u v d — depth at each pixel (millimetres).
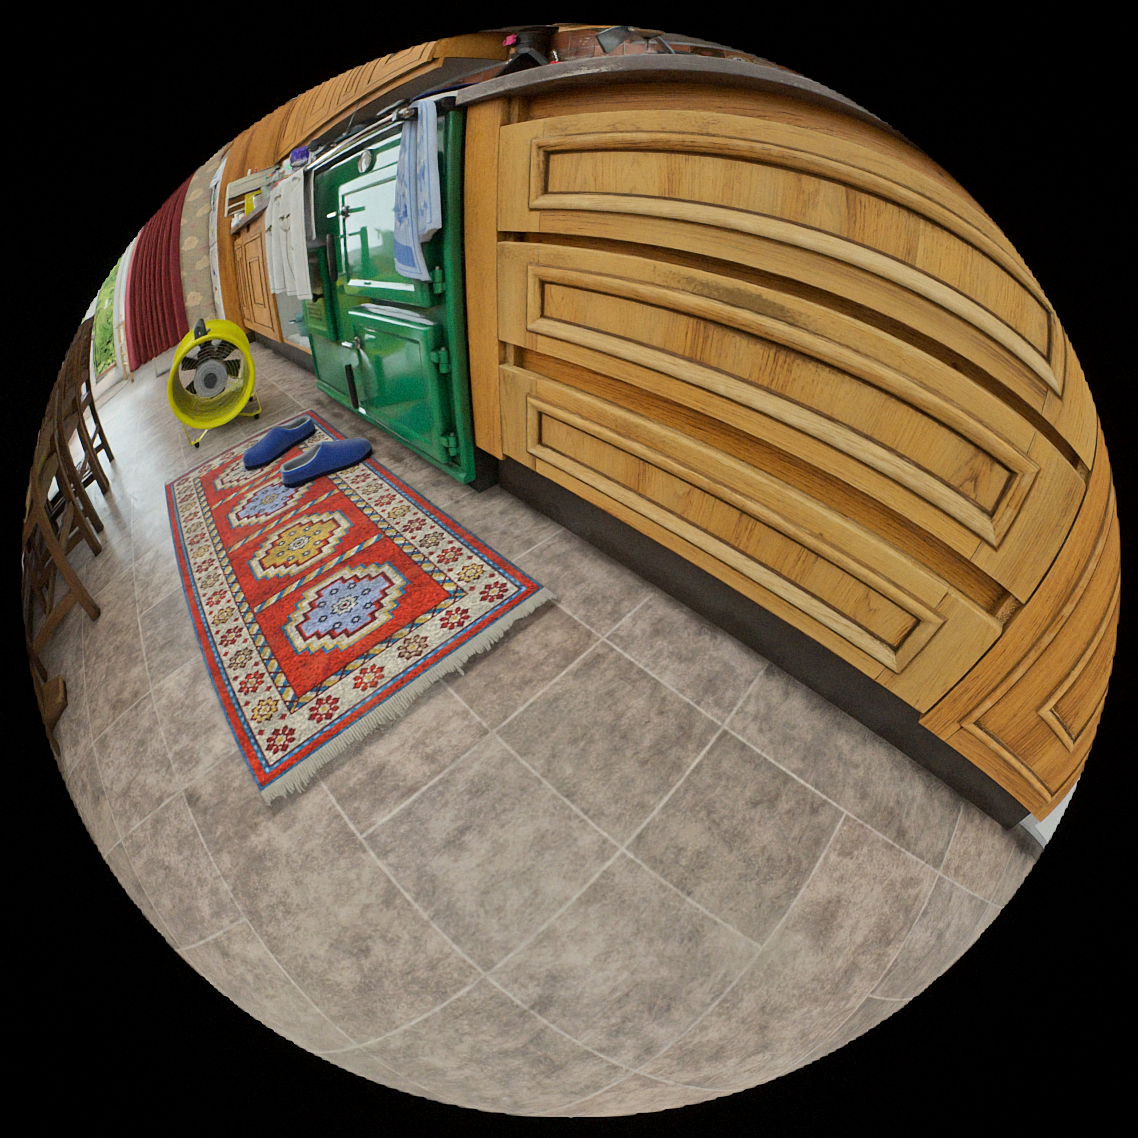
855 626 539
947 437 346
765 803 576
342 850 494
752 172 324
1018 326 209
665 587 863
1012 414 266
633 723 672
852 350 373
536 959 419
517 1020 349
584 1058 304
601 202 455
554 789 592
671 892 488
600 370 625
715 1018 343
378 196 639
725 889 487
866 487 441
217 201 1367
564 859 521
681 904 475
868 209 267
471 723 658
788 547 568
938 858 460
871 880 465
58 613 548
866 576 487
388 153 586
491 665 735
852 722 669
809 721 674
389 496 1043
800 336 402
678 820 562
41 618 615
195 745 556
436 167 507
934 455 367
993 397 277
